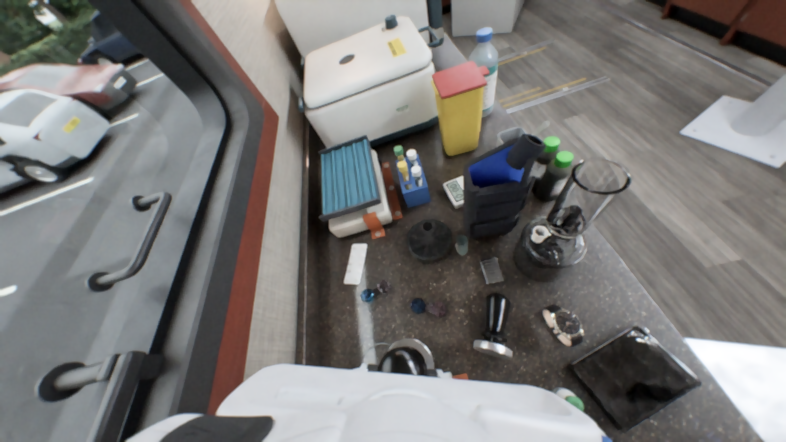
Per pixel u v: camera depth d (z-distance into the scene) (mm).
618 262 427
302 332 449
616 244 1252
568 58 2074
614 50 1981
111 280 270
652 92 1675
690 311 1047
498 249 493
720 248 1132
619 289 407
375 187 533
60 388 223
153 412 233
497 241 502
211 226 352
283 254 489
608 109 1697
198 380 259
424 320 460
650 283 1132
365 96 601
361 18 766
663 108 1589
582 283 425
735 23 1633
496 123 672
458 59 882
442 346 431
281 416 82
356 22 772
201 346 272
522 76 2108
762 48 1591
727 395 319
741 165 1292
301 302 481
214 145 449
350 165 591
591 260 440
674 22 1968
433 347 433
